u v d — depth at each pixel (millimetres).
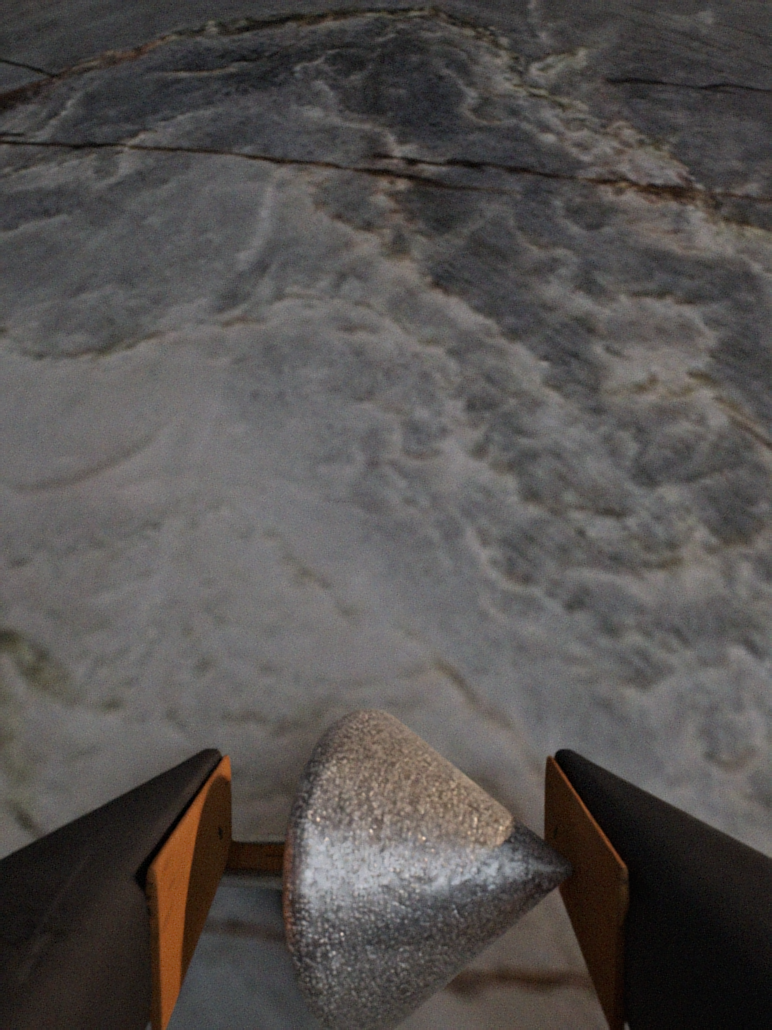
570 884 105
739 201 242
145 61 289
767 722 147
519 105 273
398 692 150
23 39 300
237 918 128
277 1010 120
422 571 165
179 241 228
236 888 130
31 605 160
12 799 138
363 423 189
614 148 258
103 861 83
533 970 124
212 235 230
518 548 169
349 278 219
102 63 289
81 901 75
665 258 225
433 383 196
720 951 67
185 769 113
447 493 177
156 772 141
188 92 276
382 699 149
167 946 87
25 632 157
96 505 174
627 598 162
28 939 67
